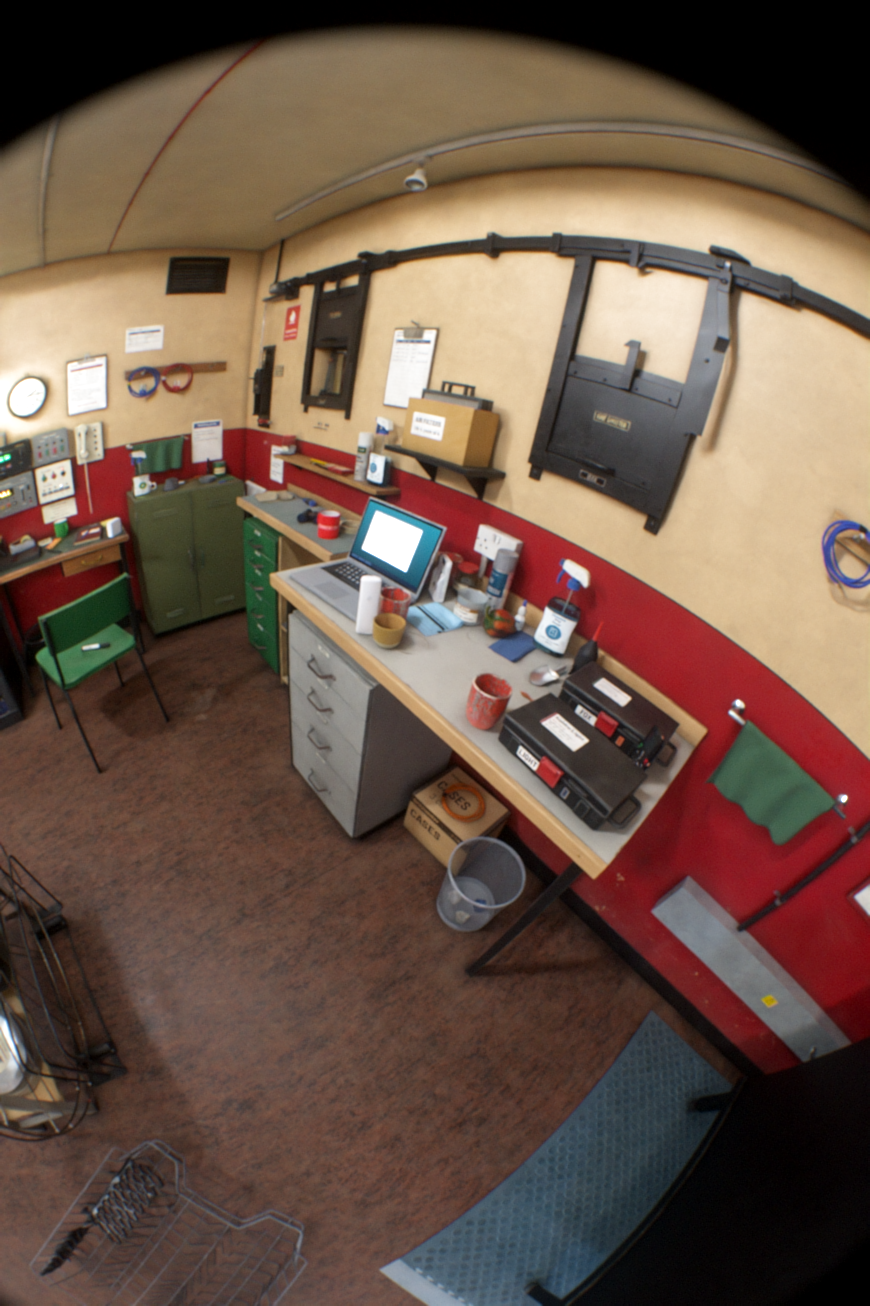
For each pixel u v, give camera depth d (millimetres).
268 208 787
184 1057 972
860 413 331
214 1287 373
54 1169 513
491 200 574
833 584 556
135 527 1921
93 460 1642
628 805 787
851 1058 429
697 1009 1153
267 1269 483
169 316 1350
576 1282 446
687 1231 352
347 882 1533
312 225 1012
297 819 1695
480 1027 1198
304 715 1518
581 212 464
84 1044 891
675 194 264
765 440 544
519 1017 1231
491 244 665
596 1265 491
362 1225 664
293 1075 1010
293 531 1555
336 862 1586
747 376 493
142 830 1519
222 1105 890
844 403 350
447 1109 985
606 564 992
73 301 939
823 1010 715
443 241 771
